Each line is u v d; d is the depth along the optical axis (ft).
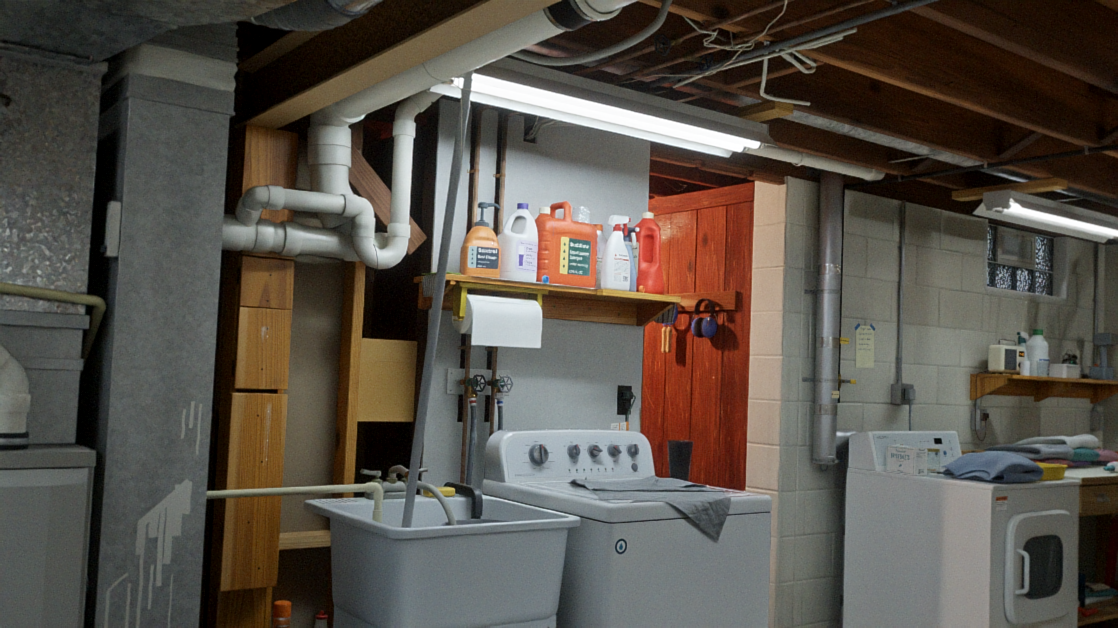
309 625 10.879
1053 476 14.354
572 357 12.627
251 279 10.165
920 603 13.918
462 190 11.739
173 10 6.785
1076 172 14.882
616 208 13.099
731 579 10.428
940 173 14.122
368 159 13.020
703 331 15.947
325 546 10.702
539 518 10.057
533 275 11.538
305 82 9.439
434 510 10.444
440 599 8.774
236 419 10.032
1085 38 9.730
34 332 7.107
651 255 12.648
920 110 12.631
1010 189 14.771
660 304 12.817
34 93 7.104
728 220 16.061
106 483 7.202
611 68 10.583
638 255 12.551
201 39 7.635
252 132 10.335
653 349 17.281
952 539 13.599
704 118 10.983
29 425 7.076
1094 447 17.639
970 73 10.930
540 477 11.314
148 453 7.375
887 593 14.345
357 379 10.962
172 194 7.515
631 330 13.203
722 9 8.712
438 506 10.475
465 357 11.751
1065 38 9.506
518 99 9.933
